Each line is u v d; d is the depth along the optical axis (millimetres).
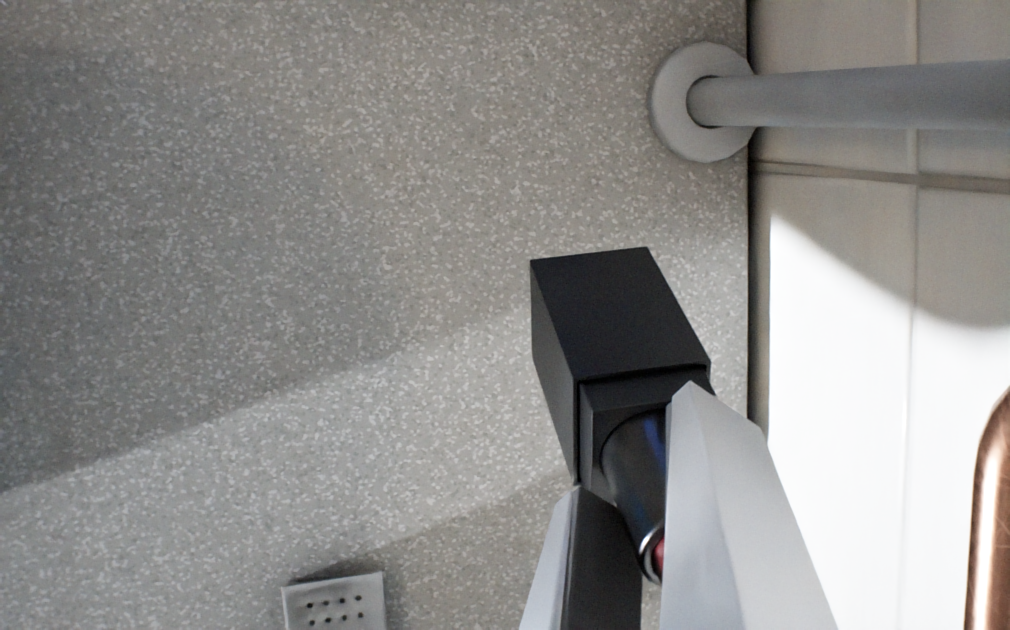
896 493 353
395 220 383
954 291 320
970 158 309
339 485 390
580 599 166
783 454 420
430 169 383
